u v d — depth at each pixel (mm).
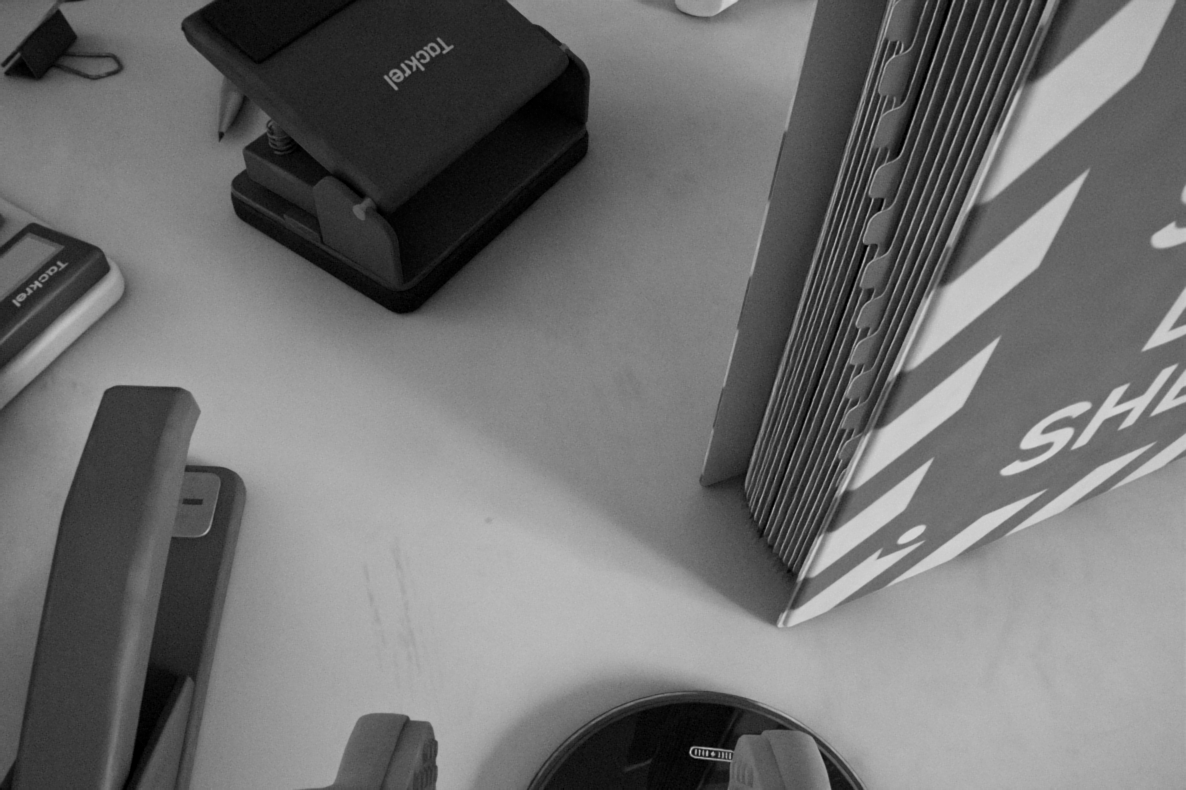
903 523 270
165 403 275
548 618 300
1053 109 154
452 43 366
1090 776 278
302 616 296
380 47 354
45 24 434
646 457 335
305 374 347
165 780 249
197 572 293
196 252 378
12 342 326
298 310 364
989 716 288
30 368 332
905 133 188
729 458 321
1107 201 183
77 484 258
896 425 219
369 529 314
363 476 325
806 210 239
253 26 338
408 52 358
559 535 316
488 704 284
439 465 329
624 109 438
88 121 419
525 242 389
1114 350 239
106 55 445
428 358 354
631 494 326
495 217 381
